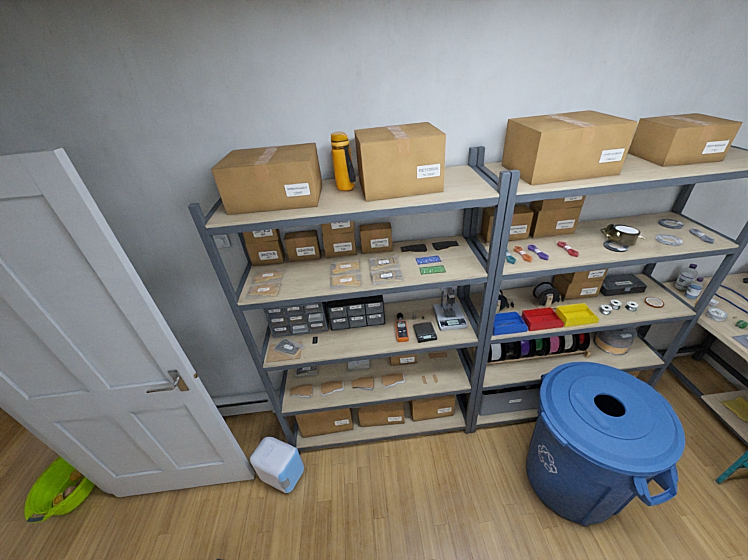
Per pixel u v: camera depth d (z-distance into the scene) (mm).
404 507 1965
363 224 1771
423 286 1533
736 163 1389
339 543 1846
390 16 1283
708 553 1701
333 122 1475
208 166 1530
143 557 1859
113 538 1944
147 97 1357
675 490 1422
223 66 1322
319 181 1453
